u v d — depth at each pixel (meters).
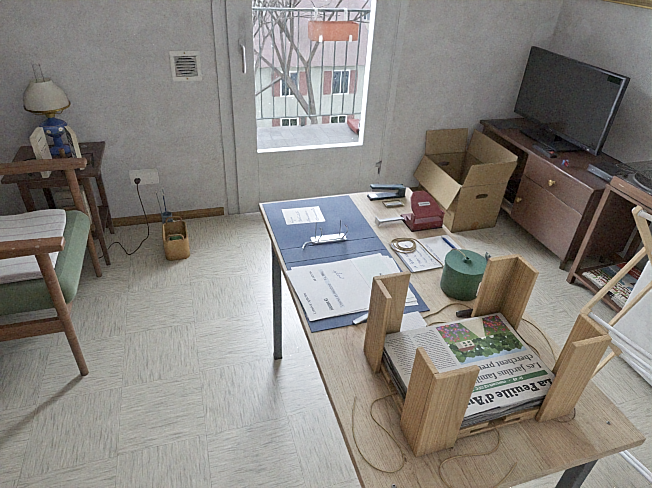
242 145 2.722
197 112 2.568
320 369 1.029
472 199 2.822
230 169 2.799
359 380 1.006
